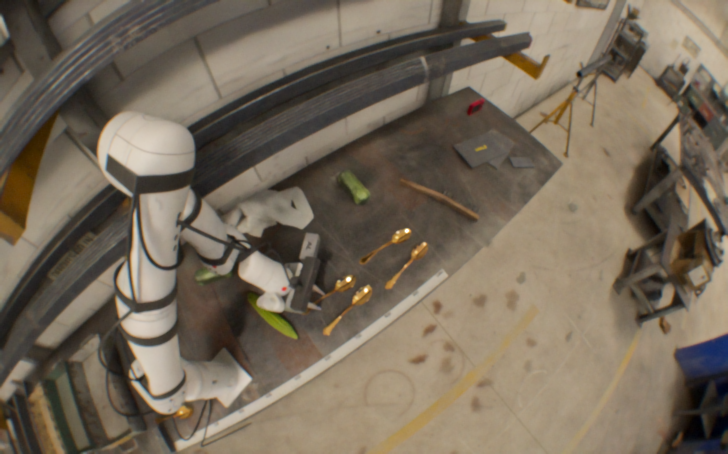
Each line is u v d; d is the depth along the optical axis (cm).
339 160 95.9
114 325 21.8
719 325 109.6
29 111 10.9
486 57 64.4
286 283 59.0
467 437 117.4
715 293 131.0
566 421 113.2
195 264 77.0
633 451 84.1
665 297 143.7
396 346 145.5
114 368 54.2
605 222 182.4
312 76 54.8
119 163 18.2
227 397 57.7
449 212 85.8
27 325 23.5
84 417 41.5
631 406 106.0
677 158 237.7
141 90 45.9
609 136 238.7
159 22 17.4
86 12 22.4
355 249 80.0
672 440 70.0
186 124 62.0
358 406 129.1
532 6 108.6
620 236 175.5
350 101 49.6
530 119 239.4
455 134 102.8
